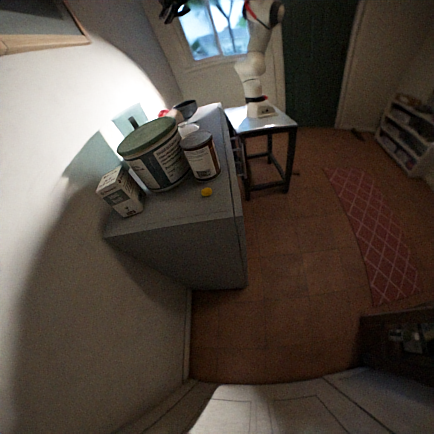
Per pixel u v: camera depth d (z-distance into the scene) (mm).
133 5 356
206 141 290
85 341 319
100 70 334
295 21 477
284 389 588
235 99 1405
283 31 589
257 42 392
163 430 317
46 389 167
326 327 735
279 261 1021
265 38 366
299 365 694
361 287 735
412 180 763
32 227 231
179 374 774
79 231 361
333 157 1231
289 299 896
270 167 1406
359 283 751
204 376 836
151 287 671
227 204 336
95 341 350
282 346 786
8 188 169
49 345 220
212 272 689
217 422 382
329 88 973
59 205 301
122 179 338
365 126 1174
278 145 1523
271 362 762
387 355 373
